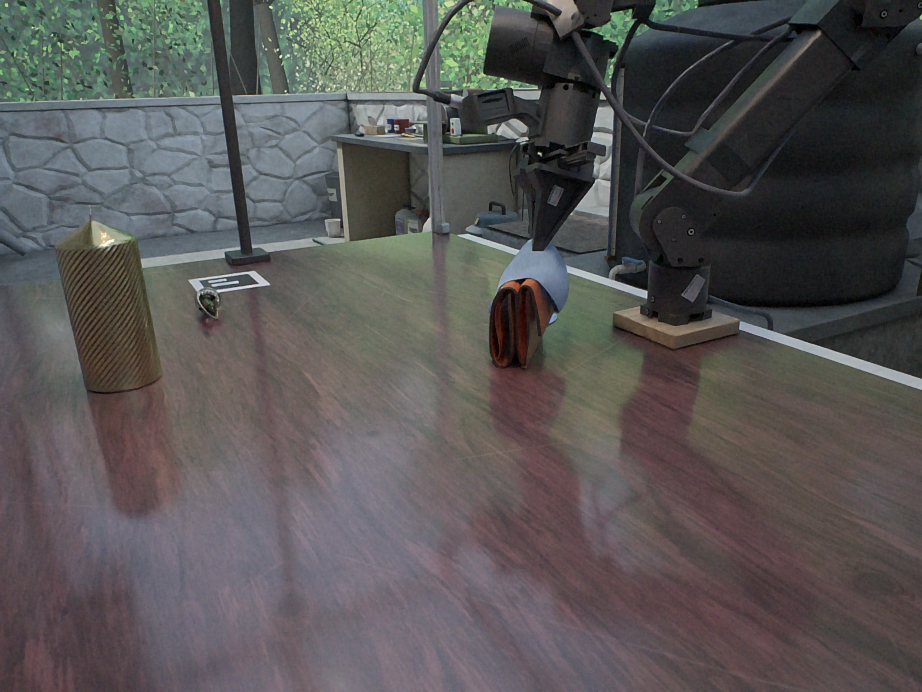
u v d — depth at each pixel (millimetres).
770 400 590
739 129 664
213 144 5910
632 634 344
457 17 6563
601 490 466
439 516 443
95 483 492
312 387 641
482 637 344
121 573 398
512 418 571
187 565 403
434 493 468
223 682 322
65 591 385
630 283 2092
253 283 997
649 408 581
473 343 740
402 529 431
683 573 385
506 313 690
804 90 649
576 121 657
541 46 648
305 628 353
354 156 5249
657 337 722
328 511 451
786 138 695
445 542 417
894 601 360
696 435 535
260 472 500
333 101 6277
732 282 1833
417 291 936
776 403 584
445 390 627
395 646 340
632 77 1911
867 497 450
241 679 324
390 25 10067
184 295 948
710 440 527
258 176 6160
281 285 984
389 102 5590
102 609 370
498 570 392
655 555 401
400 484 480
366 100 5987
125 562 407
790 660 326
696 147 692
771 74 659
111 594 381
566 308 847
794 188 1718
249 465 510
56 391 648
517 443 530
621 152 2023
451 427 558
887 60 1625
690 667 323
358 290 948
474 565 396
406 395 619
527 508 448
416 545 415
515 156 4146
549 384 633
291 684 320
